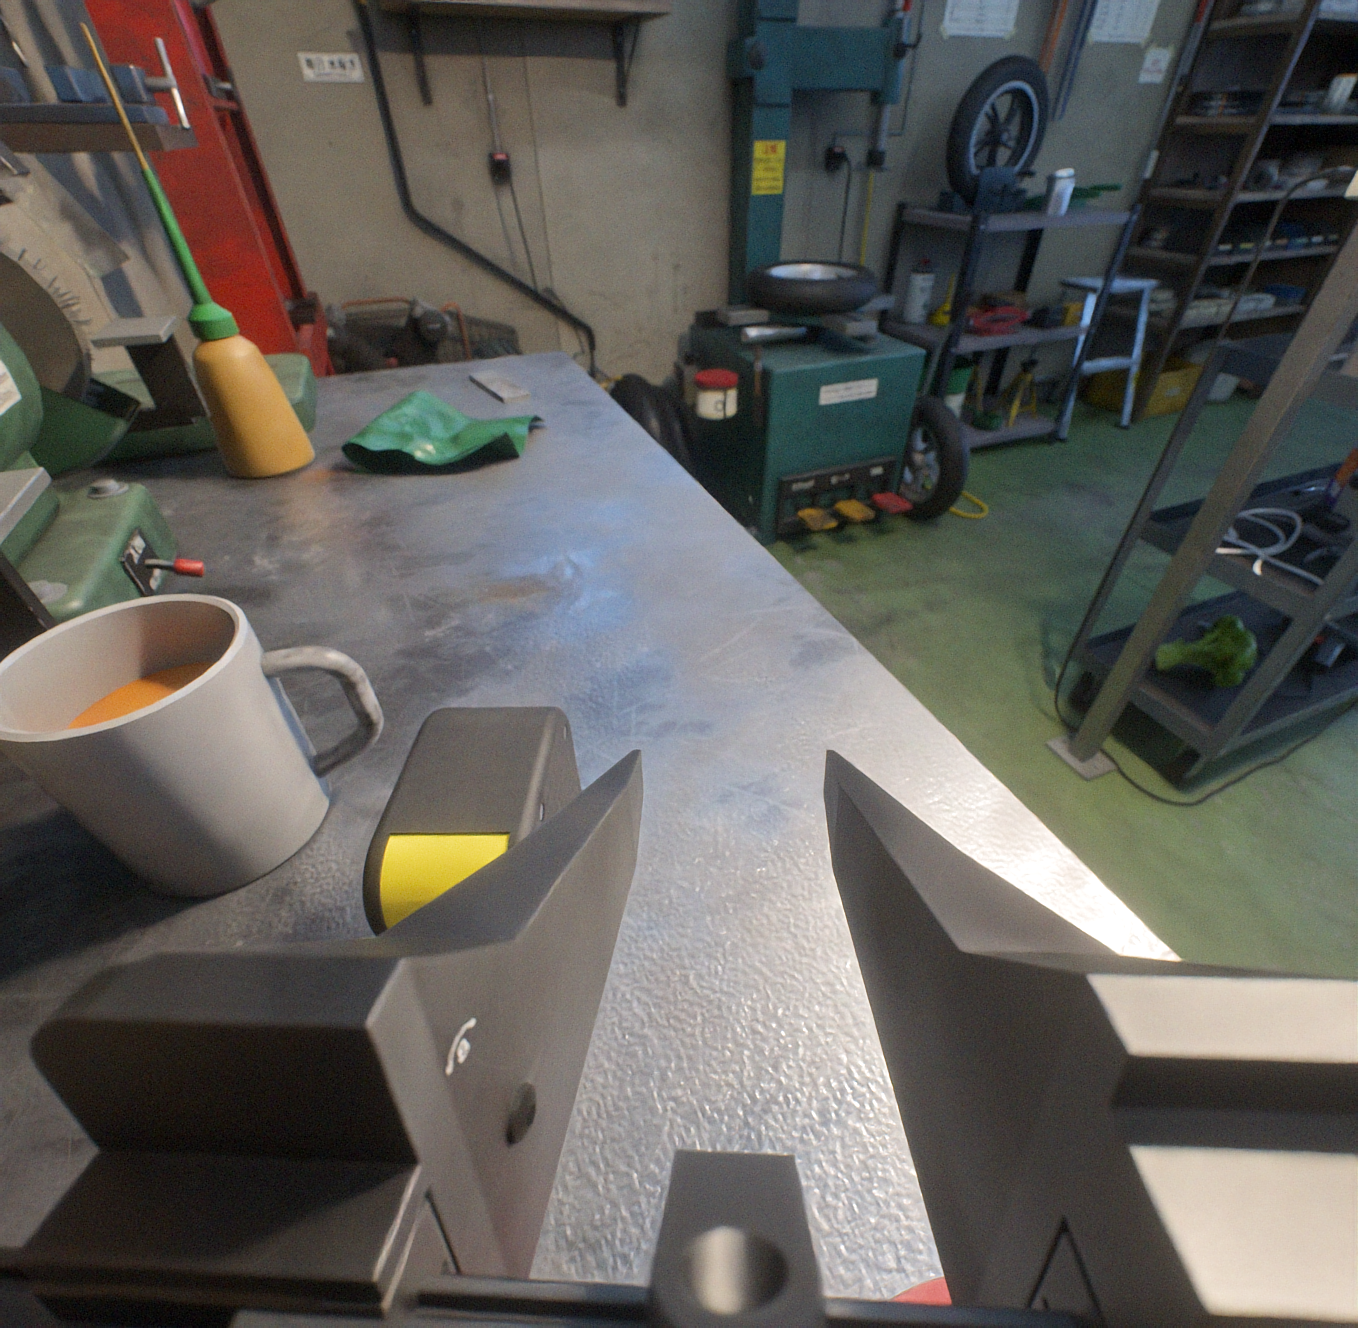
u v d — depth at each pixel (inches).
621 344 91.01
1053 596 76.20
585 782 11.77
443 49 66.77
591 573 17.27
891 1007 3.54
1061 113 93.25
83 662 9.61
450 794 7.45
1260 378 40.83
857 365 74.83
